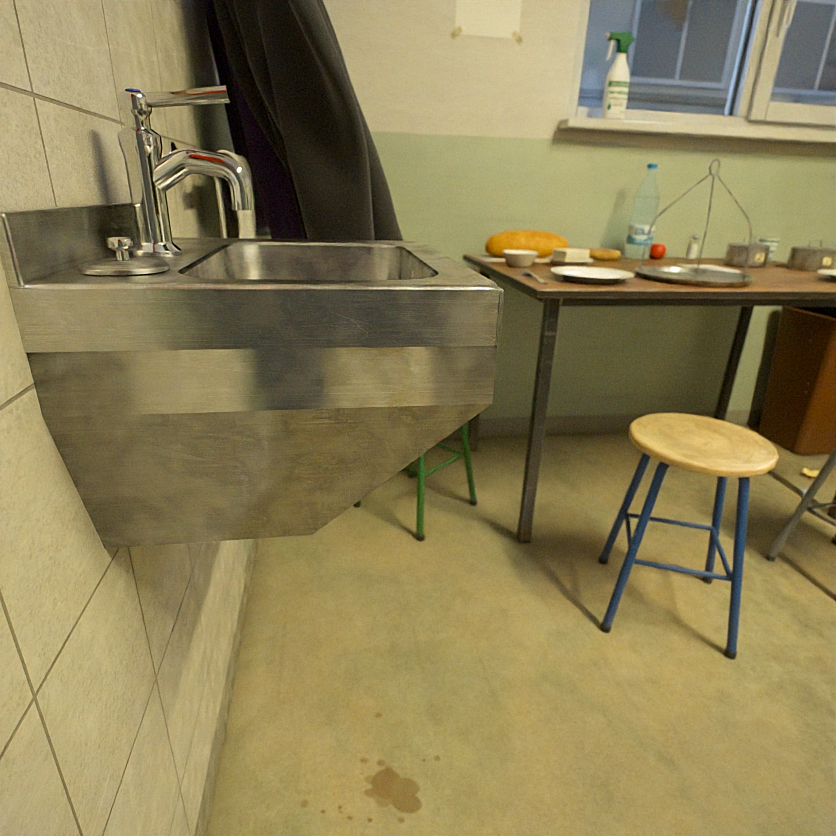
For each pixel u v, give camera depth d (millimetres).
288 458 479
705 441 1188
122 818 535
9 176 382
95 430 431
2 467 363
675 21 1880
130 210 594
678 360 2310
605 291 1293
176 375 420
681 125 1868
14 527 374
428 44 1726
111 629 527
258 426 452
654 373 2316
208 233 1052
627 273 1434
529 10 1734
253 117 1078
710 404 2422
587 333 2195
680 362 2315
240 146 1192
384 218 1013
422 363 448
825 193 2129
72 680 447
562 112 1866
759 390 2435
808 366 2125
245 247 714
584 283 1374
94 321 394
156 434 442
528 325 2142
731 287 1390
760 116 1999
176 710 724
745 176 2052
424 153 1845
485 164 1890
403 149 1830
